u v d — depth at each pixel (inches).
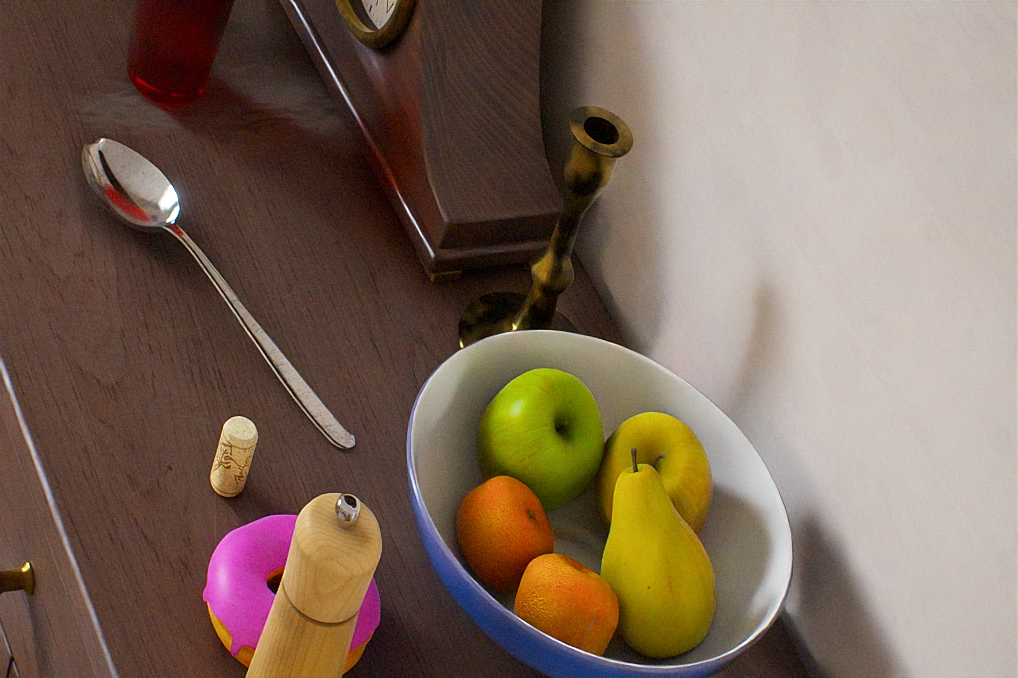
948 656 60.72
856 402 63.12
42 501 60.97
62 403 62.78
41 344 63.90
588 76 72.82
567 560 60.28
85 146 68.19
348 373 66.67
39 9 72.71
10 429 62.62
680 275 69.46
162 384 64.29
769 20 65.16
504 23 70.67
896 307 61.52
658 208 70.17
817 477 64.72
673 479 62.28
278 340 66.68
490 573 60.88
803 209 64.46
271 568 59.54
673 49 69.01
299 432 64.67
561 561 59.89
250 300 67.37
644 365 65.26
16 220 66.62
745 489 64.18
